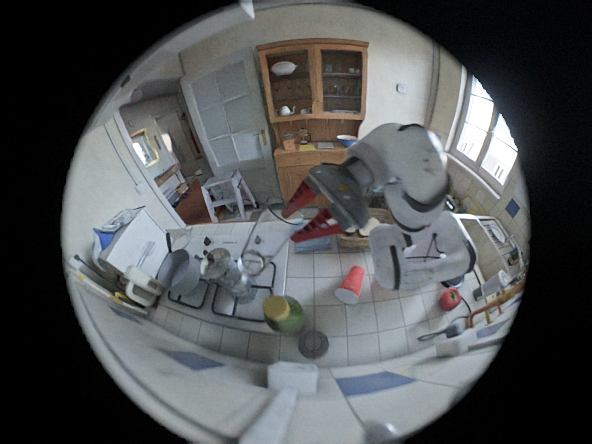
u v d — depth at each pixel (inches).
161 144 83.56
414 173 5.01
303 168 60.22
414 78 29.72
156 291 17.12
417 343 10.91
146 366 3.01
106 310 5.87
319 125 55.55
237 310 16.52
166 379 2.99
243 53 27.86
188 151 128.00
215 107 45.25
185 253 19.16
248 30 21.73
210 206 58.13
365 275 18.36
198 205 99.29
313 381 5.78
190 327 14.94
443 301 12.02
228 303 17.18
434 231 11.19
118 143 18.49
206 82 35.57
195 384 3.81
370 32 19.16
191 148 129.57
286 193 71.05
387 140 5.58
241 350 13.33
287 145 55.80
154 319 15.04
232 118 50.08
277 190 79.73
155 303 16.68
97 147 11.96
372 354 11.62
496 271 13.35
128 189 25.79
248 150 62.69
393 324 13.35
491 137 15.29
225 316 15.49
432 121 41.27
